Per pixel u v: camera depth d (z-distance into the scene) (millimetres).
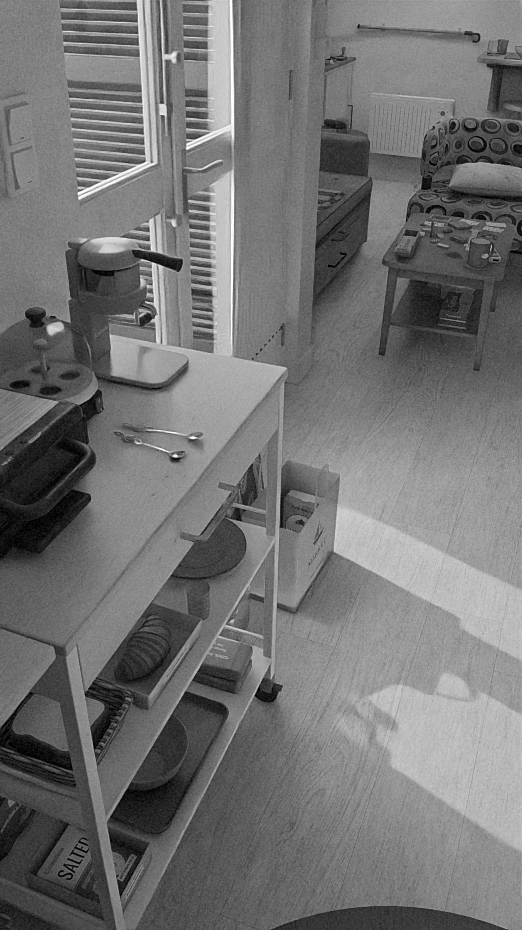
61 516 980
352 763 1721
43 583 923
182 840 1565
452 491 2577
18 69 1267
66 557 962
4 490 909
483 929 899
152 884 1334
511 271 4305
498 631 2058
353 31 5444
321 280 3792
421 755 1740
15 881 1331
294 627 2060
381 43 5420
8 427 977
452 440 2839
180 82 1877
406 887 1491
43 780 1110
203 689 1689
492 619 2095
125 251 1247
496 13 5076
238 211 2314
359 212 4204
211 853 1543
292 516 2222
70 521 987
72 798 1038
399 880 1502
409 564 2274
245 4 2073
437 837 1578
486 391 3151
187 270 2140
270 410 1367
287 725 1803
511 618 2098
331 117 5367
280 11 2279
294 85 2583
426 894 1480
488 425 2931
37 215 1401
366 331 3606
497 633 2052
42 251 1438
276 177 2577
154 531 1007
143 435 1197
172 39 1774
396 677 1925
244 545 1503
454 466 2699
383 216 5108
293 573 2028
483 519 2456
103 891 1138
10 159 1286
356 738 1776
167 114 1816
